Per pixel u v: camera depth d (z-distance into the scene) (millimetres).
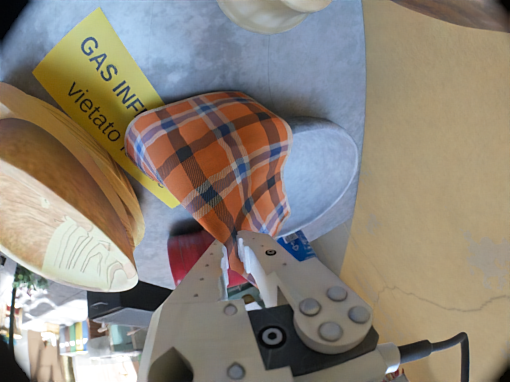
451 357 205
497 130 80
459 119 111
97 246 127
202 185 106
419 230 235
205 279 77
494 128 82
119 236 99
